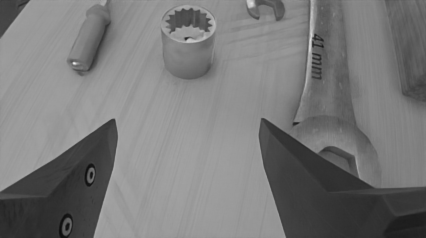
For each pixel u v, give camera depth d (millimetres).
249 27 291
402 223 51
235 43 280
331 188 77
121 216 200
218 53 273
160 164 220
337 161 230
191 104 245
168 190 211
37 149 217
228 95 252
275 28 294
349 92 251
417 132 248
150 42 274
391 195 54
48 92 242
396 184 223
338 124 231
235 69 265
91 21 253
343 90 250
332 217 73
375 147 238
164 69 260
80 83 248
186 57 228
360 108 255
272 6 307
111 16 288
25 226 60
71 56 236
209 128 236
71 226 82
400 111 258
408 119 254
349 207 66
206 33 220
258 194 214
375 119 251
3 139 219
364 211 60
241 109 246
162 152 224
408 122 252
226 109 245
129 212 201
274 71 267
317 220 81
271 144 112
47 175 79
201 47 221
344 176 82
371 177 212
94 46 251
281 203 106
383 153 235
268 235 200
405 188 64
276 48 281
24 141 219
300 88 260
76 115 234
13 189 71
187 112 242
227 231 200
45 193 71
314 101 242
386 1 331
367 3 331
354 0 331
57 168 83
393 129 248
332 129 229
